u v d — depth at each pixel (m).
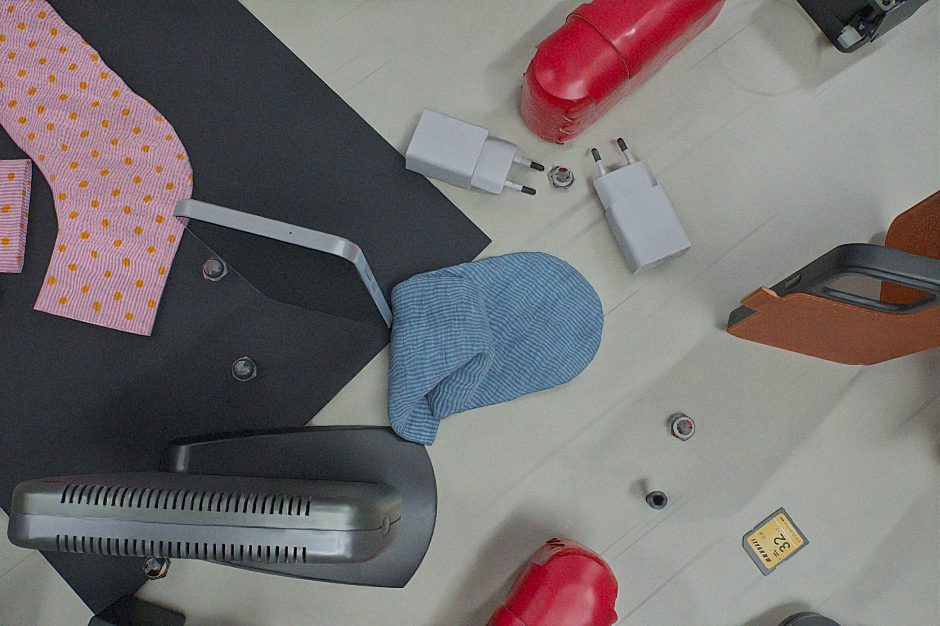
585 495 0.470
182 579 0.461
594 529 0.466
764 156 0.509
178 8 0.525
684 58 0.522
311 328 0.484
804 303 0.389
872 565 0.462
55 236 0.496
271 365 0.480
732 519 0.467
